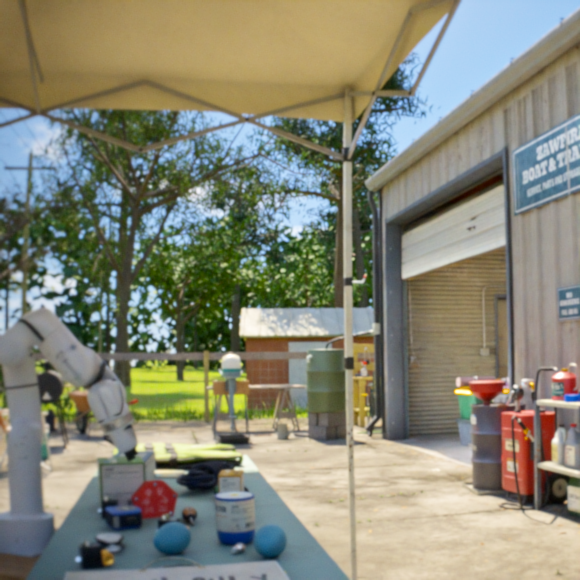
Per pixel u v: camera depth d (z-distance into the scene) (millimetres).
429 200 9382
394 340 10879
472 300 11490
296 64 3393
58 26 2888
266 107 3494
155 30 3006
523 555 4326
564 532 4861
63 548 1343
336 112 3606
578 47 5991
